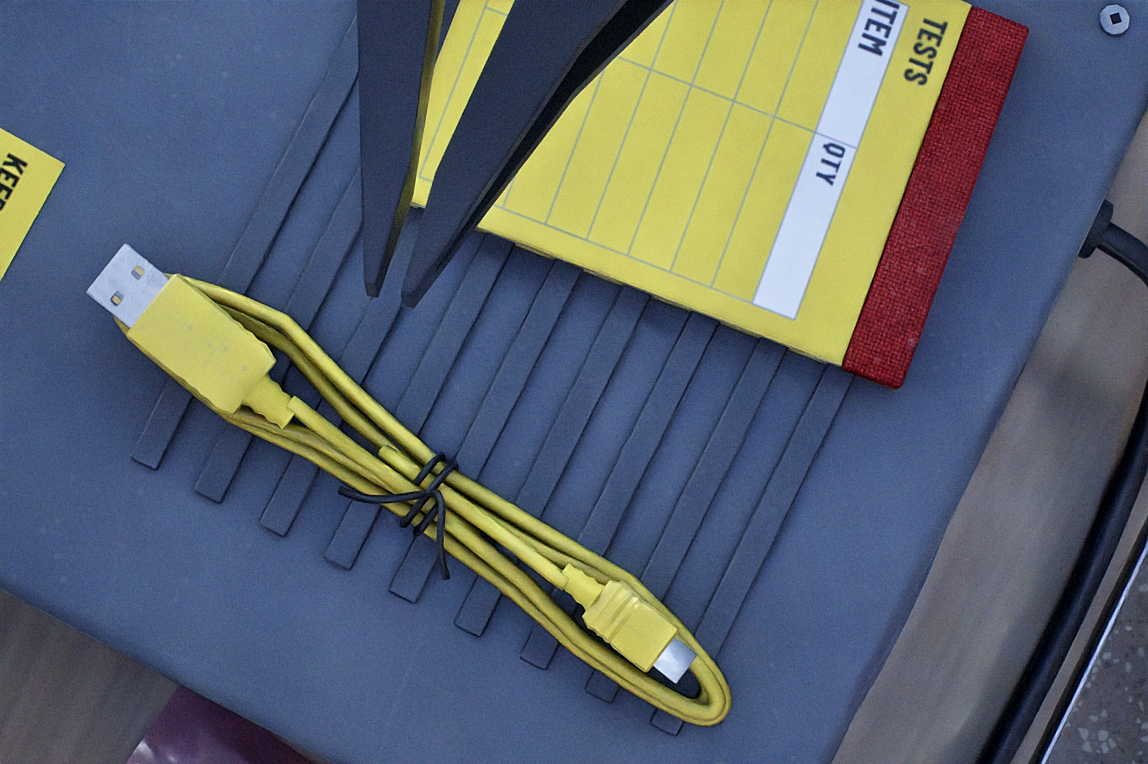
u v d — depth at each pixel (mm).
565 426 491
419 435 492
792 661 490
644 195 489
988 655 590
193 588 489
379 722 488
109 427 491
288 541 490
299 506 489
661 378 492
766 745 489
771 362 492
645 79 490
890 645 502
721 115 490
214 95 496
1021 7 500
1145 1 500
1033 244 496
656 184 489
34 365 491
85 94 495
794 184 489
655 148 489
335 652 488
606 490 490
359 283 493
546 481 490
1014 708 584
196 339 477
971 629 591
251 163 495
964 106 491
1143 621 1492
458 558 488
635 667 489
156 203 494
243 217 494
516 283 494
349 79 495
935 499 493
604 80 490
